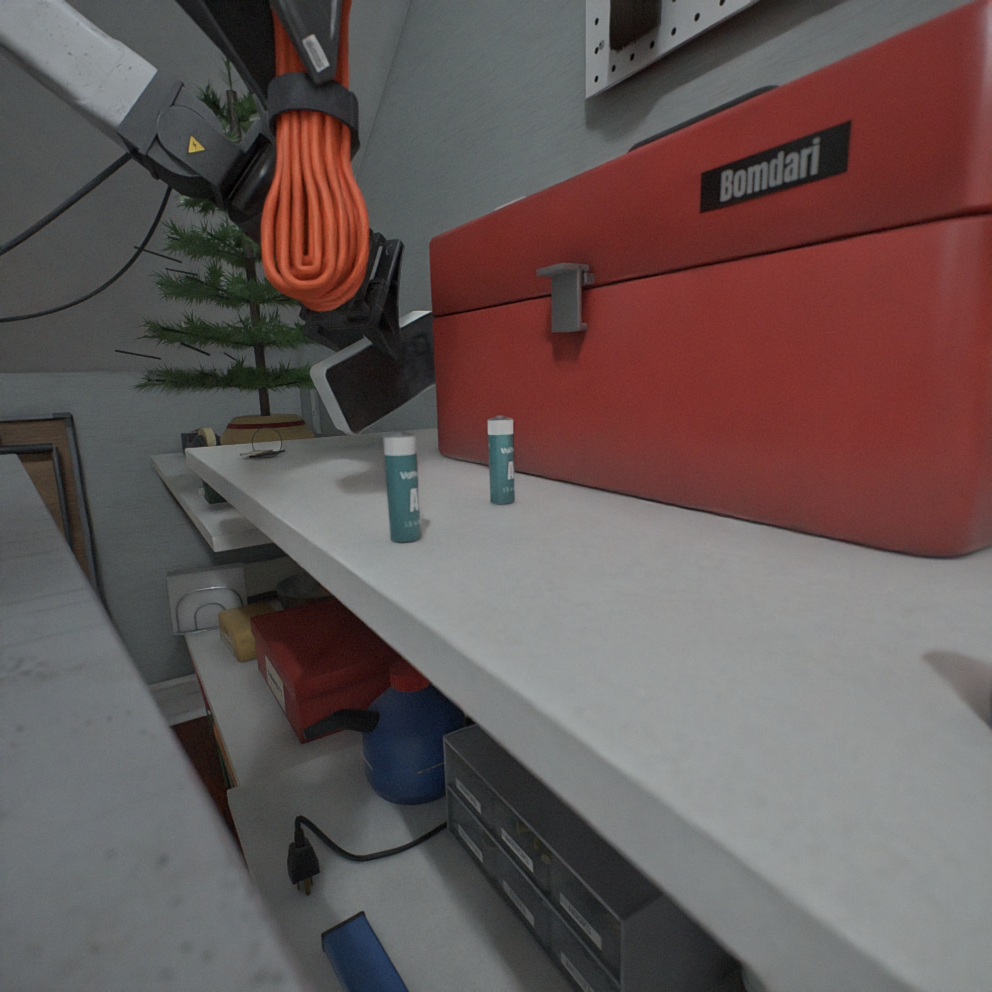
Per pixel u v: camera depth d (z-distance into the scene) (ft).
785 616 0.629
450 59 2.982
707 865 0.350
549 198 1.295
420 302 3.568
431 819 2.378
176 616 4.291
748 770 0.395
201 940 0.280
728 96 1.790
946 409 0.748
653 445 1.137
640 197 1.091
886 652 0.547
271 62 1.040
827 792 0.374
